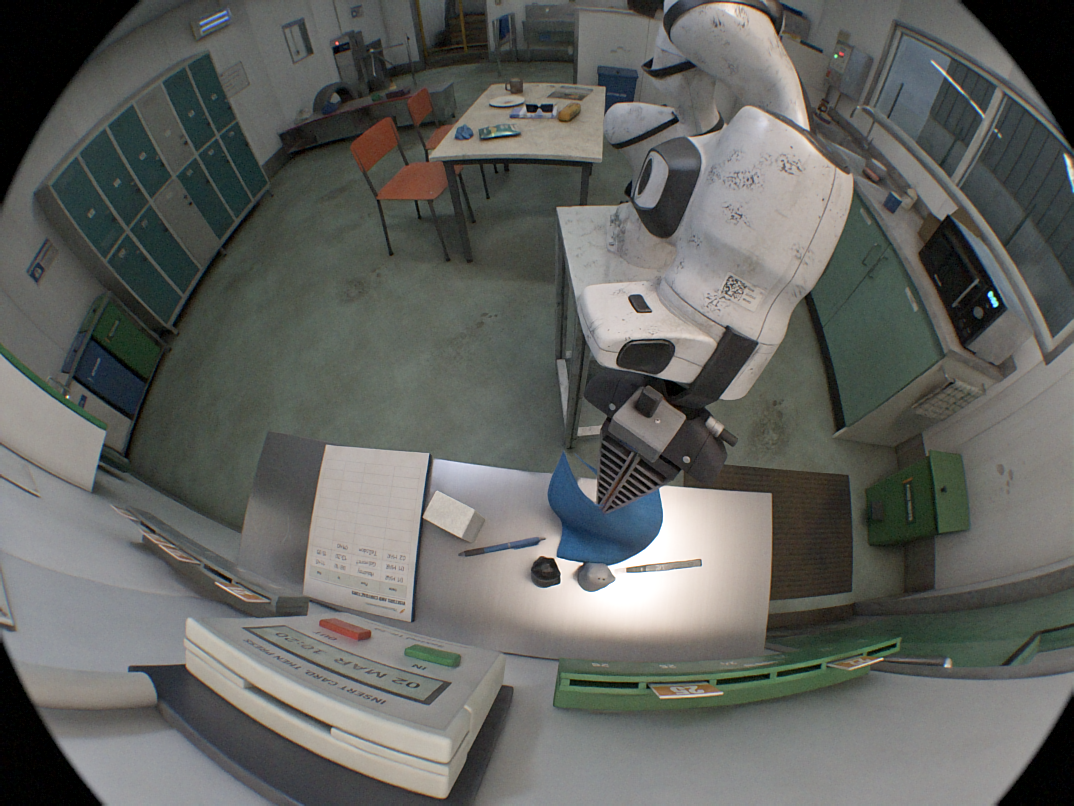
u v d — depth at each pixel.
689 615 0.526
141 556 0.274
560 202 2.249
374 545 0.558
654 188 0.215
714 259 0.179
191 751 0.060
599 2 2.947
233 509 1.453
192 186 1.583
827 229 0.139
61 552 0.105
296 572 0.546
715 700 0.285
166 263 1.619
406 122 2.781
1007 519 0.642
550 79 3.562
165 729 0.060
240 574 0.299
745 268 0.168
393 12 2.966
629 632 0.520
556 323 1.367
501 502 0.604
